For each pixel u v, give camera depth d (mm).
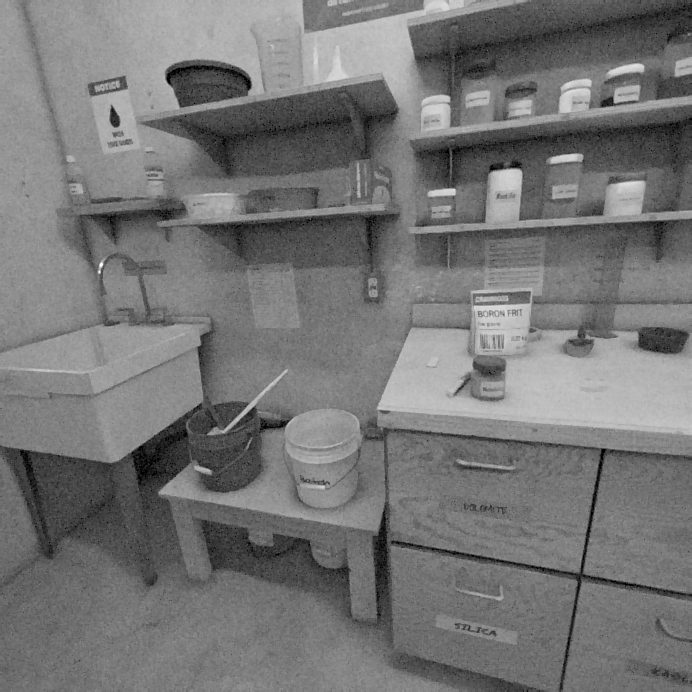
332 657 1124
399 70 1170
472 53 1106
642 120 971
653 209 1101
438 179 1236
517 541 814
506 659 928
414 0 1104
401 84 1181
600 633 828
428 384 883
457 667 1080
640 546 739
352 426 1255
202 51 1318
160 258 1640
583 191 1135
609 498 726
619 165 1091
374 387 1544
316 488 1106
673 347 973
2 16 1386
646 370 888
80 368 1665
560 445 720
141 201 1406
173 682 1085
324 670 1092
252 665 1116
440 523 856
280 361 1633
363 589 1175
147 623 1257
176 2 1291
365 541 1110
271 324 1586
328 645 1158
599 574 783
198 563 1371
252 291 1562
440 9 993
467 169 1203
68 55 1464
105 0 1357
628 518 728
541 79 1080
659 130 1042
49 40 1466
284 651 1148
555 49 1050
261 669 1104
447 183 1232
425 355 1082
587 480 727
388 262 1367
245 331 1635
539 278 1243
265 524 1207
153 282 1691
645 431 643
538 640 882
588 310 1213
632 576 764
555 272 1225
